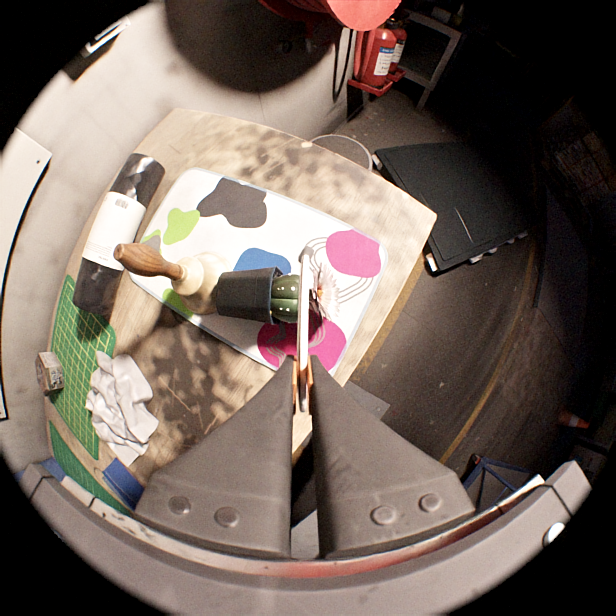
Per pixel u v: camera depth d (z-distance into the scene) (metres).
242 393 0.273
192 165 0.297
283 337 0.275
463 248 1.065
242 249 0.283
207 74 0.298
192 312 0.278
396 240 0.284
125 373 0.246
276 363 0.273
